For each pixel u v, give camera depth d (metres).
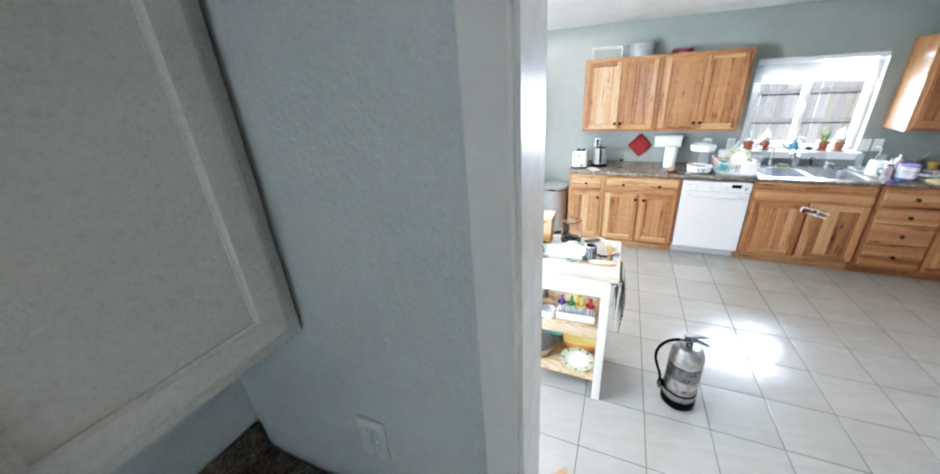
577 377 2.225
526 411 0.536
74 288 0.360
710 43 3.434
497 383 0.491
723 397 2.035
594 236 4.014
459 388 0.549
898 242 2.971
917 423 1.830
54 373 0.353
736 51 3.151
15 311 0.326
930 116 2.833
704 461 1.699
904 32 2.924
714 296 2.982
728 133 3.655
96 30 0.357
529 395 0.547
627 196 3.684
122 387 0.404
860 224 3.023
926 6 2.826
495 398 0.505
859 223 3.023
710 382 2.140
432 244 0.458
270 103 0.474
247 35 0.445
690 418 1.919
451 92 0.369
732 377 2.168
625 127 3.716
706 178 3.336
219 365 0.498
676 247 3.801
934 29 2.856
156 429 0.451
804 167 3.448
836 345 2.380
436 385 0.569
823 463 1.665
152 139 0.408
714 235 3.520
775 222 3.266
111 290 0.387
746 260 3.540
